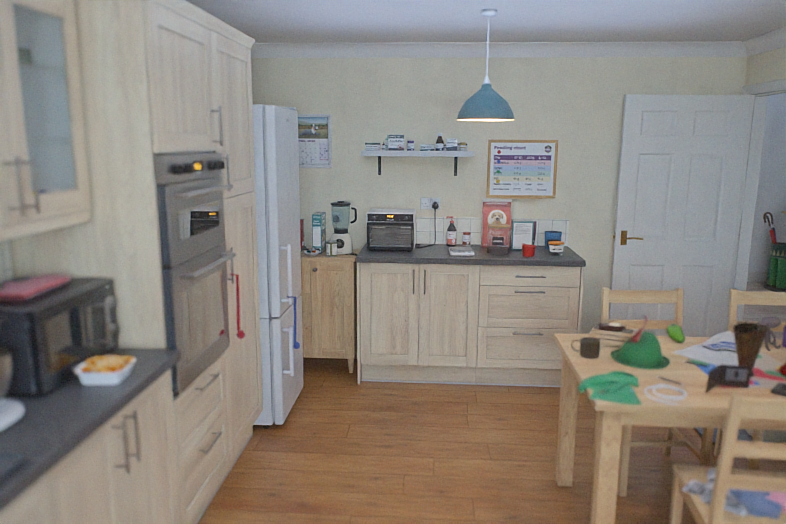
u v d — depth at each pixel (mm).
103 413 1822
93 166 2260
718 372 2434
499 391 4392
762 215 7804
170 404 2386
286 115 3694
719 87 4515
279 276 3602
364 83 4674
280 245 3612
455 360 4424
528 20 3671
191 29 2517
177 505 2470
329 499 3055
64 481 1720
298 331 4136
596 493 2436
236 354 3199
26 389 1901
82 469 1807
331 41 4494
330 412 4034
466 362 4421
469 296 4331
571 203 4737
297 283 4078
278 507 2986
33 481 1507
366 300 4385
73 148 2173
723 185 4521
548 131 4650
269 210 3518
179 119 2437
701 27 3857
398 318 4402
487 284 4307
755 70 4349
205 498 2963
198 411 2695
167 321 2367
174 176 2317
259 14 3548
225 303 2910
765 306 6734
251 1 3217
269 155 3461
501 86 4613
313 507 2988
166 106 2318
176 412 2443
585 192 4715
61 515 1709
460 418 3959
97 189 2275
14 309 1862
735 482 2038
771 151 7656
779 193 7742
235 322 3173
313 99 4720
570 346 2947
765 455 1995
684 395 2354
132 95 2203
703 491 2271
